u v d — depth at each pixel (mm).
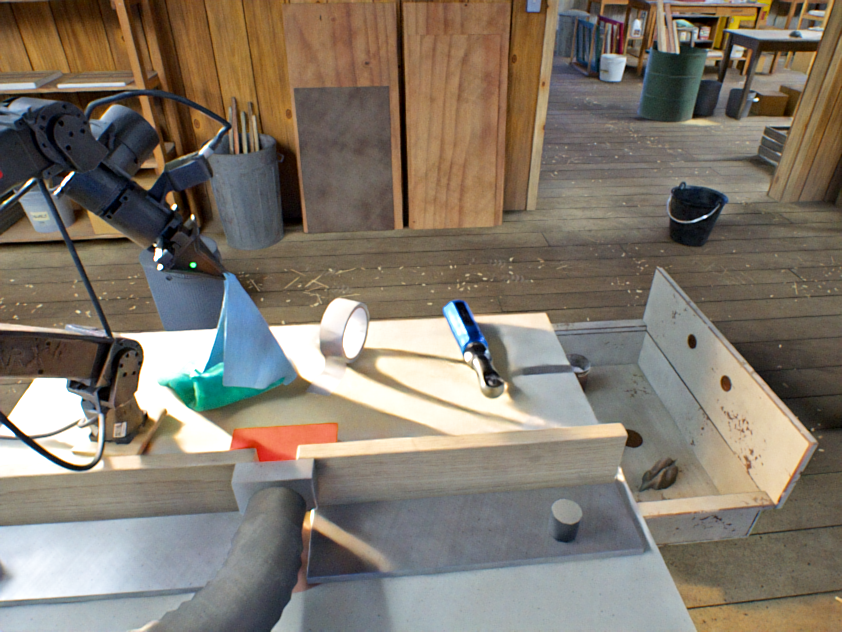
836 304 2659
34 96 2916
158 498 589
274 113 3091
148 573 550
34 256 3025
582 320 2535
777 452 1364
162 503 594
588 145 4725
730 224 3416
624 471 1688
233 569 444
